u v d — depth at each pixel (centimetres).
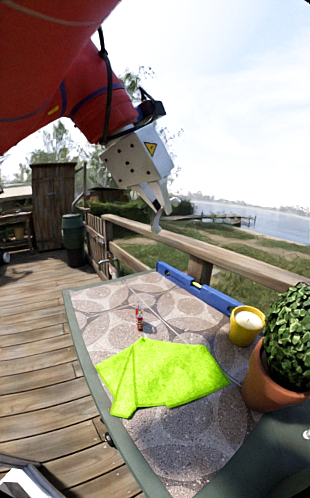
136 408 17.7
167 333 36.3
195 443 11.7
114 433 13.4
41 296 152.6
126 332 36.1
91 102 14.8
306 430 8.1
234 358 27.2
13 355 74.6
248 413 14.8
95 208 572.4
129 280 61.9
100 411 16.8
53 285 178.3
